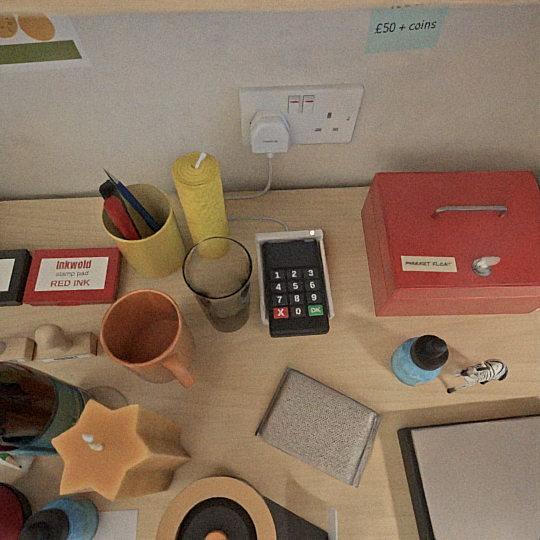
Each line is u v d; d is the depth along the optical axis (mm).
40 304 503
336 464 416
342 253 549
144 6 124
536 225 468
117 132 505
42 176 570
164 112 482
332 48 420
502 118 522
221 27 394
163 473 387
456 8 390
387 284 458
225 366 480
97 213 573
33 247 547
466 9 392
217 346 491
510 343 497
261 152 507
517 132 547
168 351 390
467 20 402
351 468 416
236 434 447
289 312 478
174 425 417
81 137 509
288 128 493
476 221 470
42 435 345
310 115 487
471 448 407
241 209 579
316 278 498
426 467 399
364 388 471
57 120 483
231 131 515
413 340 456
